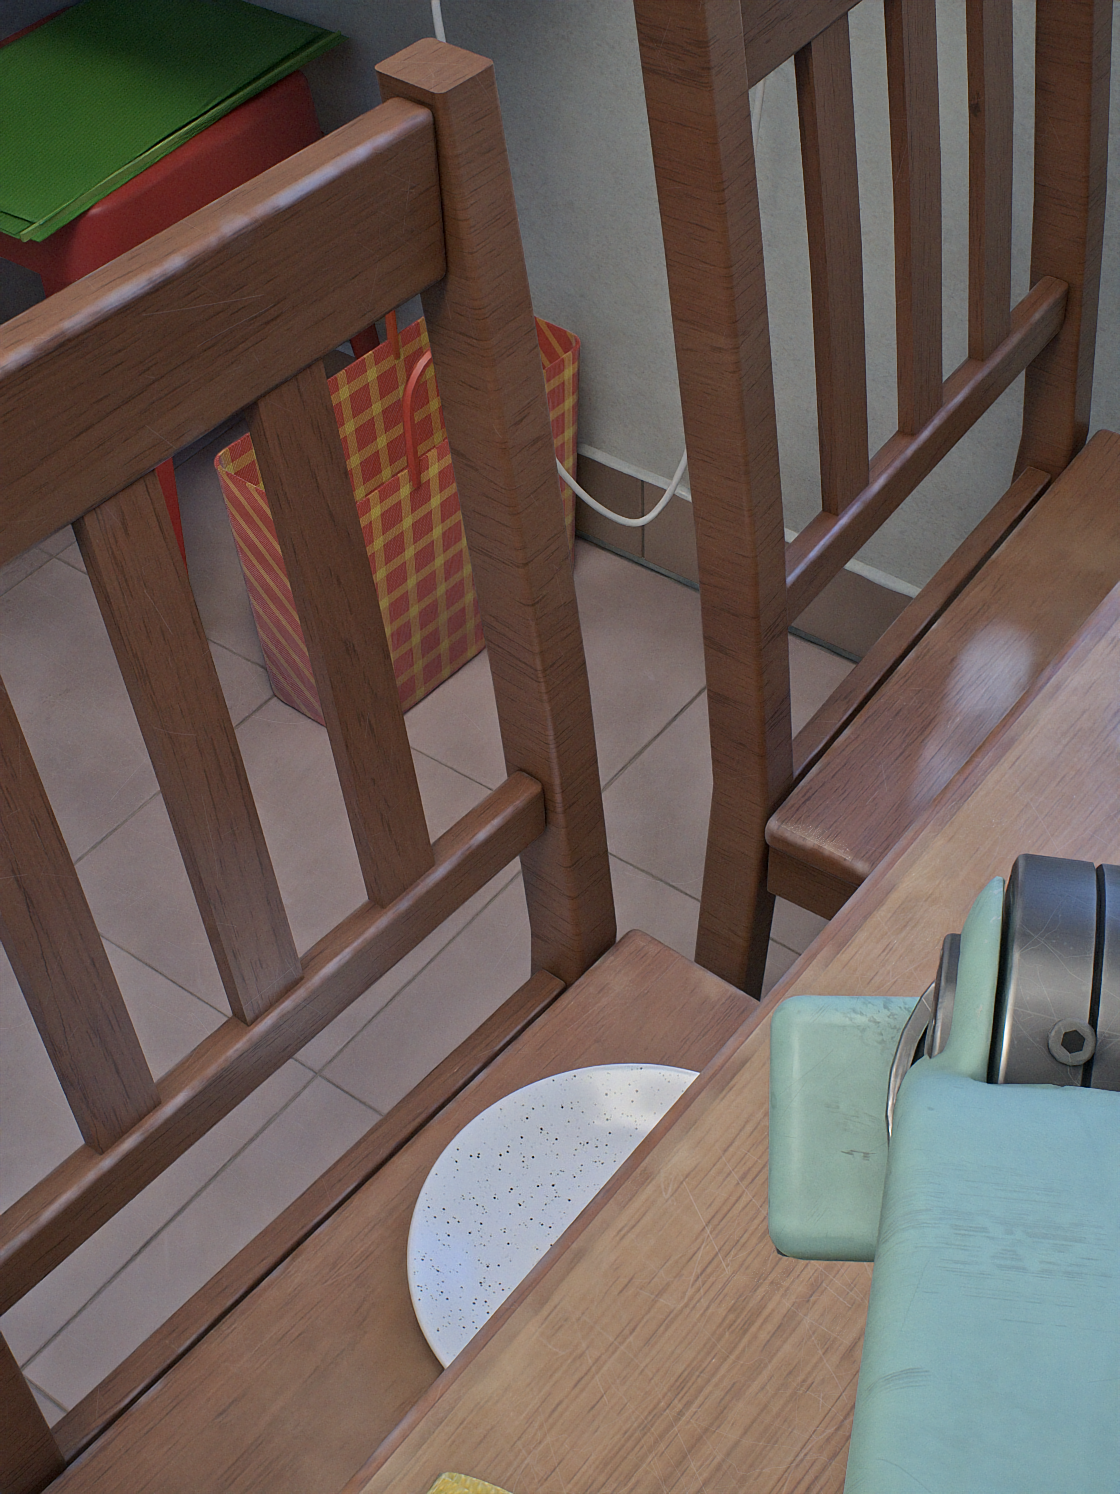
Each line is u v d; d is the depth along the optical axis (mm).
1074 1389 205
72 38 1835
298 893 1737
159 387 745
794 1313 618
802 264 1684
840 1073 387
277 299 772
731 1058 684
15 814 770
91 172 1666
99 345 713
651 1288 625
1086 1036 258
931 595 1319
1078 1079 260
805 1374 604
